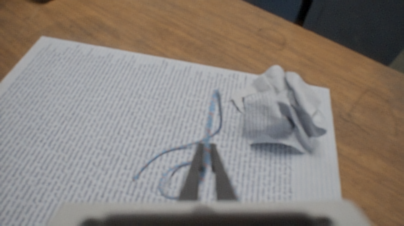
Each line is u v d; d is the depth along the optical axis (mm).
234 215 61
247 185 326
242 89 403
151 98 396
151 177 324
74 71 418
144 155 341
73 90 395
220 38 490
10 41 449
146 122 371
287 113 368
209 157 180
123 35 477
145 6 535
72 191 307
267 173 338
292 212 62
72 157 332
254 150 356
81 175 319
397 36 1344
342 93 430
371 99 426
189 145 346
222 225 56
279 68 409
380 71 468
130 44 464
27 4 514
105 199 305
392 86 448
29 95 384
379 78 457
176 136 361
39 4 517
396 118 407
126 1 541
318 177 339
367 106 417
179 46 469
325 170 346
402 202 327
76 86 400
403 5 1241
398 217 315
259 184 328
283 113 370
